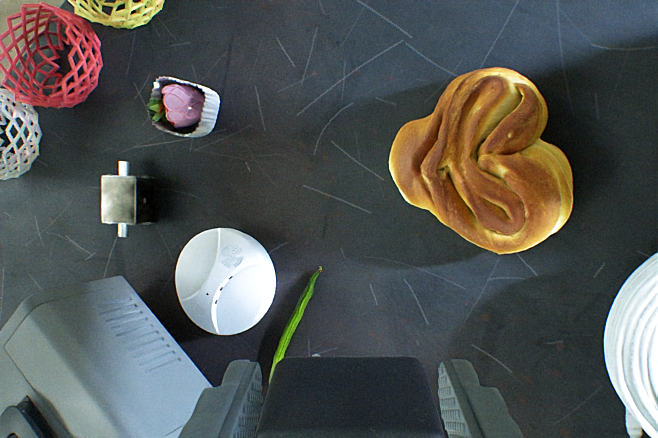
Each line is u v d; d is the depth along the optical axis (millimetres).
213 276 616
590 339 521
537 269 533
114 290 642
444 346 568
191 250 635
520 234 495
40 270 750
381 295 588
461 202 513
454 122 509
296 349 625
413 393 117
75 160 719
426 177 519
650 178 497
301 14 602
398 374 126
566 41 514
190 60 653
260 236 633
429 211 566
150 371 594
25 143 703
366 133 584
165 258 680
